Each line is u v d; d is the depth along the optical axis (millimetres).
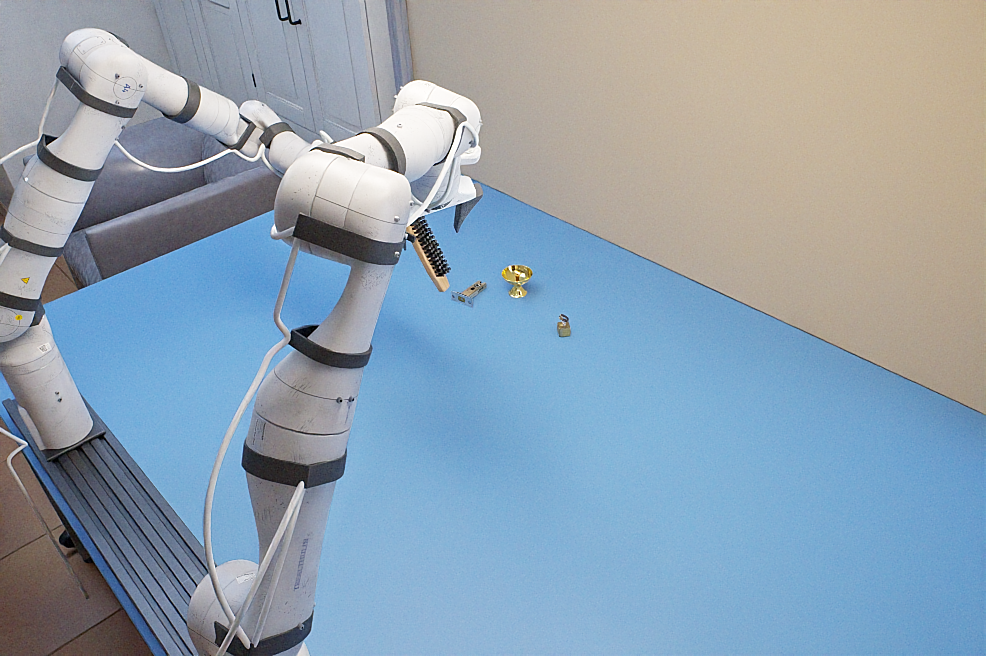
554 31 1806
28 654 1997
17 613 2093
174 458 1449
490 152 2170
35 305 1255
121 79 1126
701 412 1484
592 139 1867
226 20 2978
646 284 1824
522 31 1880
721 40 1506
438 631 1150
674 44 1587
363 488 1372
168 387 1608
